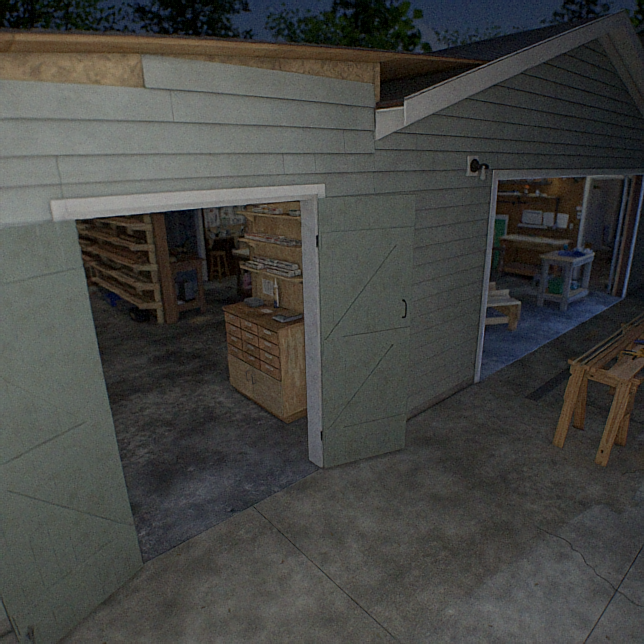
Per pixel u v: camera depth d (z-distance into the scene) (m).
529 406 4.438
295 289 4.279
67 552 2.221
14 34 1.604
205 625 2.340
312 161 2.878
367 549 2.813
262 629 2.315
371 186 3.261
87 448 2.252
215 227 9.750
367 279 3.211
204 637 2.275
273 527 3.010
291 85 2.649
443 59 3.147
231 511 3.161
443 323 4.305
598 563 2.632
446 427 4.126
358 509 3.155
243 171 2.575
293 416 4.284
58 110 1.924
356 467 3.606
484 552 2.756
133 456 3.800
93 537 2.349
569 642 2.182
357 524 3.019
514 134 4.355
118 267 8.021
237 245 9.881
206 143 2.397
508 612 2.361
